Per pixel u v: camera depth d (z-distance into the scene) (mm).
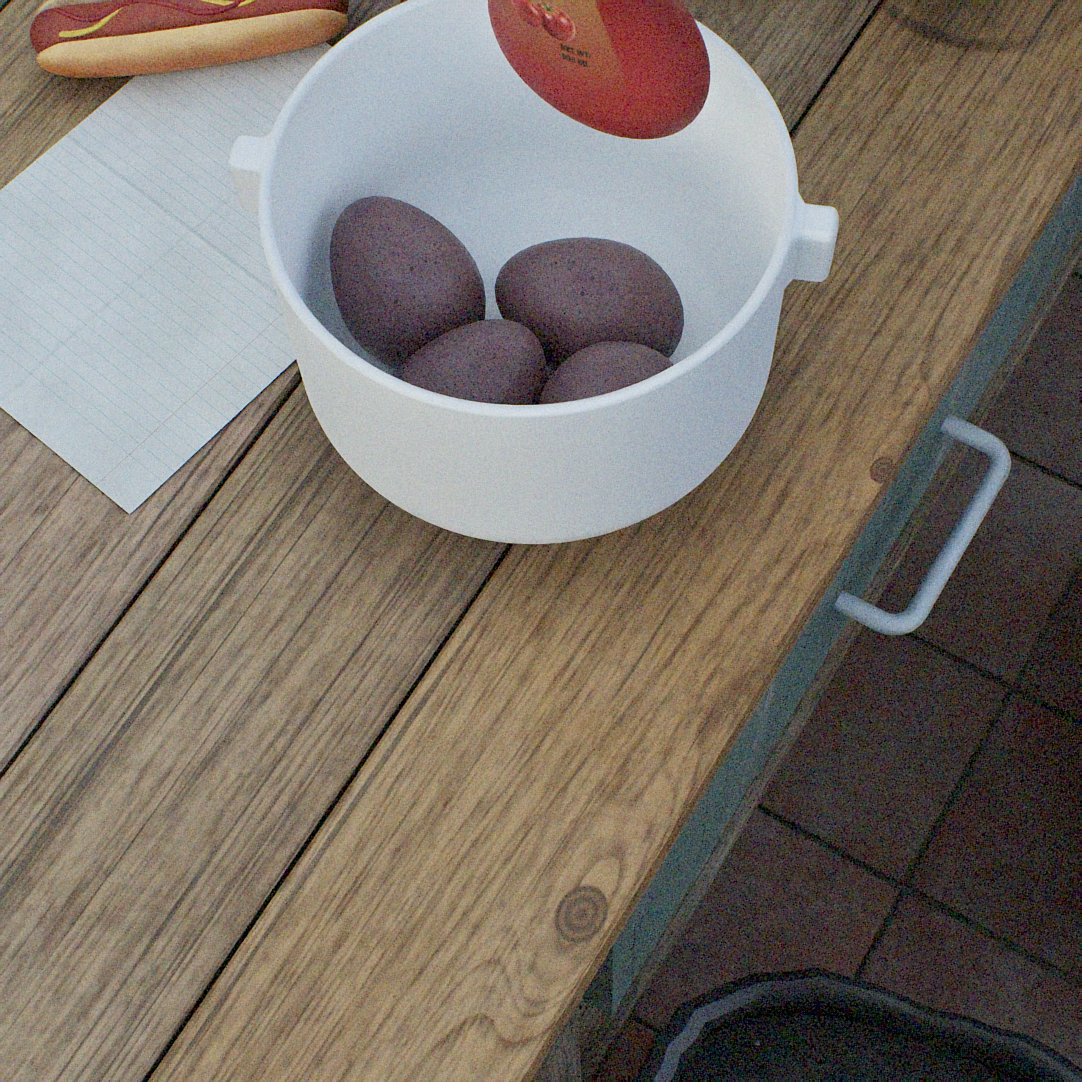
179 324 931
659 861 832
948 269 934
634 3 673
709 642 857
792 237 762
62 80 995
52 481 899
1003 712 1775
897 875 1713
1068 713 1774
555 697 848
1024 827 1729
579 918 807
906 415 901
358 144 856
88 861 823
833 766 1756
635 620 862
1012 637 1805
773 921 1700
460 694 850
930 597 967
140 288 940
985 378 1081
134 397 915
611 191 916
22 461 903
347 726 845
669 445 783
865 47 990
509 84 871
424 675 856
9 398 916
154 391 916
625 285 833
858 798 1743
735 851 1727
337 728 845
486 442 752
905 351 916
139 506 892
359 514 887
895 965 1680
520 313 845
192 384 917
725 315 890
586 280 833
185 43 967
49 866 822
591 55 694
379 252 833
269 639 863
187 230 953
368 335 847
